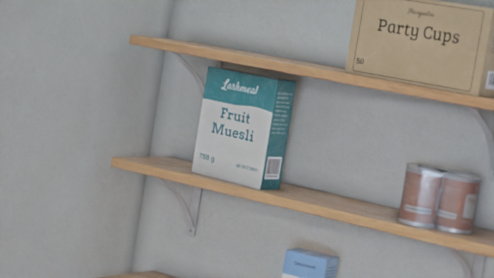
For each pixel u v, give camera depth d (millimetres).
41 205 3092
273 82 2999
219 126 3082
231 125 3062
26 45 2955
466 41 2756
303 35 3196
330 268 2961
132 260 3426
